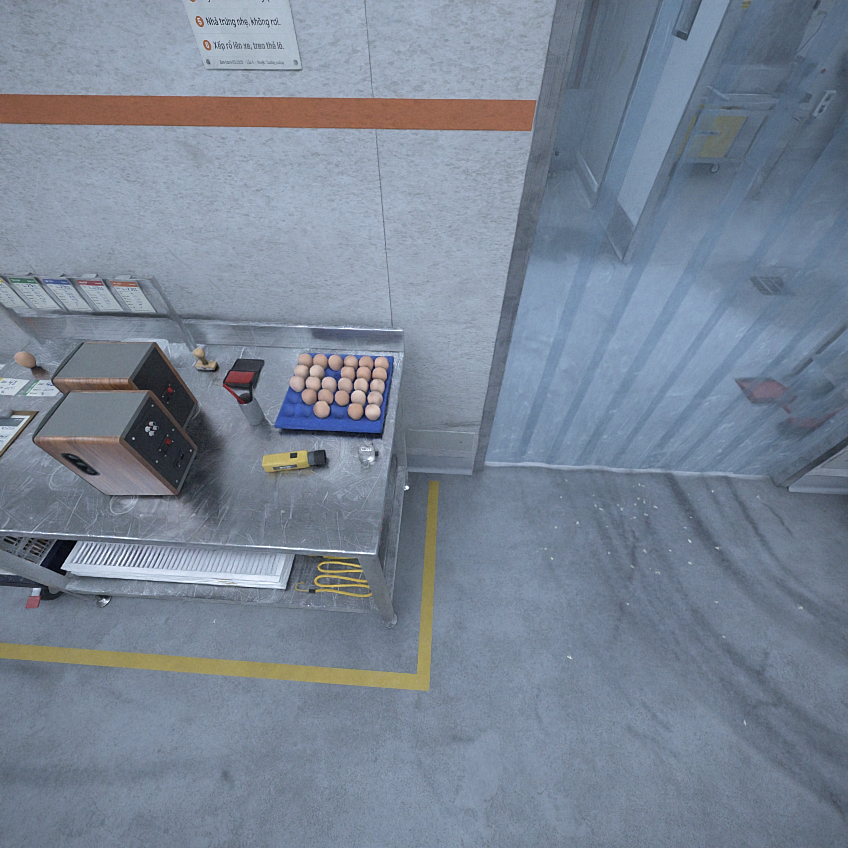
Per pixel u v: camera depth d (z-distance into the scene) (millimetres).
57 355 1291
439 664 1490
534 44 766
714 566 1716
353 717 1391
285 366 1253
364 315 1302
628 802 1252
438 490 1955
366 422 1073
